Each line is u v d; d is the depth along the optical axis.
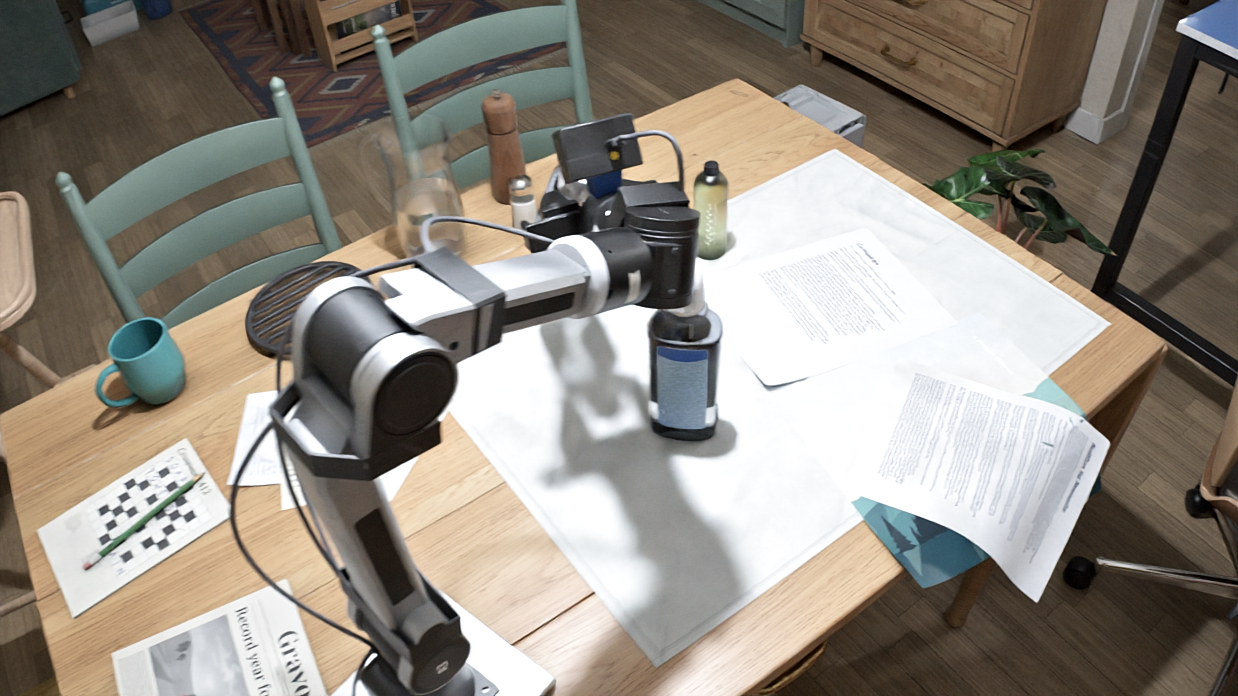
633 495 0.956
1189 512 1.711
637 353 1.104
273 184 2.777
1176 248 2.313
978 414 1.000
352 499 0.545
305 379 0.544
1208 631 1.532
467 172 1.667
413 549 0.924
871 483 0.945
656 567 0.893
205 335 1.178
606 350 1.111
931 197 1.295
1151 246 2.324
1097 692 1.479
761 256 1.219
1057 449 0.965
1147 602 1.592
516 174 1.305
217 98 3.235
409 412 0.511
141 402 1.097
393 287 0.533
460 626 0.675
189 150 1.305
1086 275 2.254
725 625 0.844
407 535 0.937
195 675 0.823
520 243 1.271
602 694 0.802
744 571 0.883
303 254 1.498
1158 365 1.108
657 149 1.420
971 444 0.969
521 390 1.073
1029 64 2.342
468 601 0.878
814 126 1.445
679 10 3.469
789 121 1.461
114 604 0.888
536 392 1.069
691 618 0.851
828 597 0.856
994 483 0.932
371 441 0.503
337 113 3.056
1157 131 1.629
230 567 0.918
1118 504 1.755
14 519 1.893
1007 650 1.557
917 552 0.883
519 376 1.089
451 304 0.528
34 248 2.648
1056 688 1.494
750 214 1.286
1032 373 1.039
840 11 2.829
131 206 1.285
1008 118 2.466
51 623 0.872
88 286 2.483
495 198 1.342
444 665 0.686
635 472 0.978
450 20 3.529
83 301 2.435
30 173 2.989
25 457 1.041
